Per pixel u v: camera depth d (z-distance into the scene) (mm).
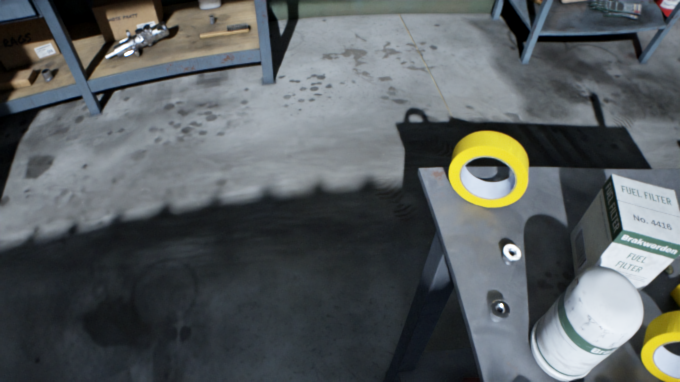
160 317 1540
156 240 1656
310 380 1440
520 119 1861
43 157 1890
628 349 541
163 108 1954
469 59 2042
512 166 540
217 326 1518
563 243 603
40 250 1682
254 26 1888
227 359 1475
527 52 1975
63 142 1920
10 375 1490
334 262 1589
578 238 578
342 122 1856
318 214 1668
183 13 1981
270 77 1950
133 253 1644
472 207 627
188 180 1763
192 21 1941
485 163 1748
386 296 1534
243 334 1504
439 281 808
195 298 1560
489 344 550
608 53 2076
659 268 492
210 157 1806
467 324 564
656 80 1982
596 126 1852
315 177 1737
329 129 1840
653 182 648
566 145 1799
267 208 1688
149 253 1639
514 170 545
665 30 1897
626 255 491
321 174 1742
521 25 2176
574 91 1949
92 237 1685
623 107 1905
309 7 2162
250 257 1610
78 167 1843
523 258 594
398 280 1555
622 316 406
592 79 1991
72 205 1758
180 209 1708
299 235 1636
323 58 2050
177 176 1775
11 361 1510
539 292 574
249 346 1488
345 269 1577
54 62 1892
